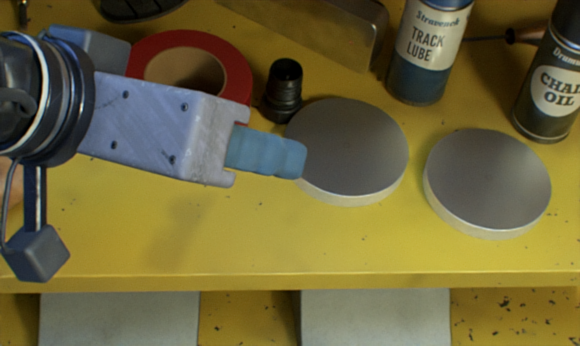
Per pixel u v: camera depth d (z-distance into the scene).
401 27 1.037
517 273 0.985
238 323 1.349
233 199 1.001
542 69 1.013
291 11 1.103
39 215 0.541
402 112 1.089
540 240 1.007
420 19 1.001
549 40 0.989
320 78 1.107
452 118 1.091
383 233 0.994
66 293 1.274
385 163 1.023
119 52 0.560
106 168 1.008
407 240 0.992
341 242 0.983
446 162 1.031
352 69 1.115
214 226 0.980
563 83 1.006
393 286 0.989
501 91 1.121
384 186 1.006
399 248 0.985
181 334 1.288
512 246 1.000
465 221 0.990
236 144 0.541
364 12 1.061
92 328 1.279
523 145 1.055
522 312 1.401
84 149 0.528
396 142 1.041
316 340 1.309
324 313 1.311
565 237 1.012
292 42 1.135
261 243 0.974
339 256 0.973
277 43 1.131
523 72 1.141
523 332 1.383
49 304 1.274
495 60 1.148
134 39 1.114
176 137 0.495
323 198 1.004
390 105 1.093
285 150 0.582
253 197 1.004
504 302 1.408
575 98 1.024
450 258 0.984
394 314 1.324
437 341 1.330
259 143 0.558
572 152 1.079
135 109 0.511
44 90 0.503
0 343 1.299
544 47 1.001
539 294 1.421
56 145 0.524
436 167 1.026
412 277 0.977
